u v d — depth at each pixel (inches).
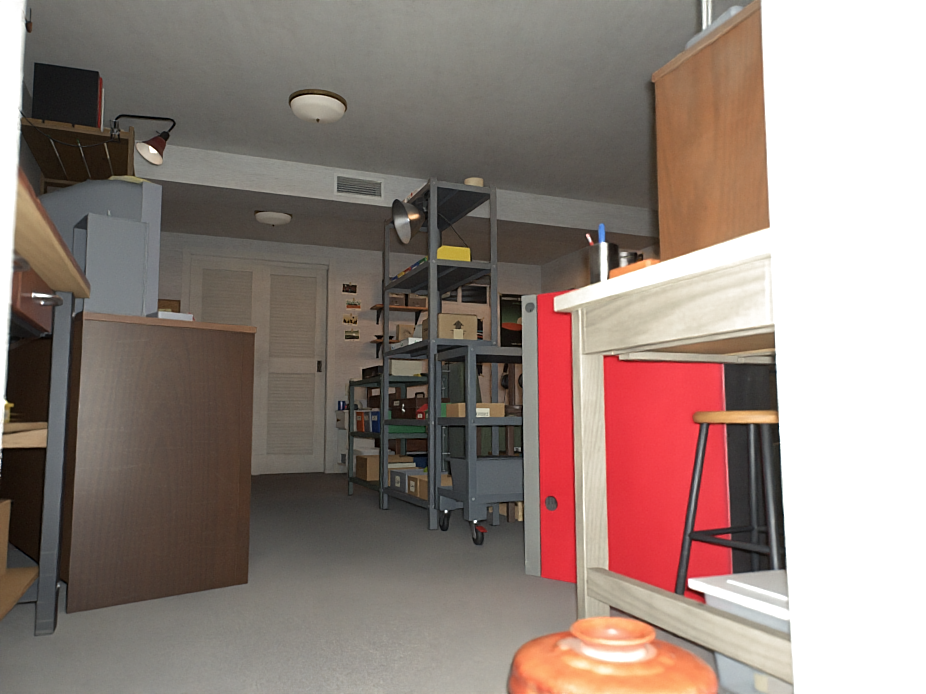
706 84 49.35
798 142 40.20
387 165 181.17
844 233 37.23
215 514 83.95
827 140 38.43
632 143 167.37
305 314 263.55
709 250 48.21
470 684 53.15
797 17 40.64
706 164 49.03
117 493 77.17
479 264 134.72
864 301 36.52
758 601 47.79
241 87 138.69
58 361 68.60
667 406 79.26
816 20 39.42
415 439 232.19
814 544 38.29
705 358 67.57
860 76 34.72
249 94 141.65
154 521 79.43
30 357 96.86
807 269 39.30
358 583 85.60
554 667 38.92
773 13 42.29
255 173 174.79
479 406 120.53
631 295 58.28
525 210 203.07
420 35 120.01
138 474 78.71
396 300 267.14
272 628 67.54
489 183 195.26
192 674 55.65
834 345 37.54
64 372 68.70
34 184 148.86
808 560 38.61
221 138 163.75
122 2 110.82
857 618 35.84
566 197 207.93
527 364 91.98
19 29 27.10
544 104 146.38
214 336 85.51
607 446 83.69
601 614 63.46
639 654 39.82
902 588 34.14
